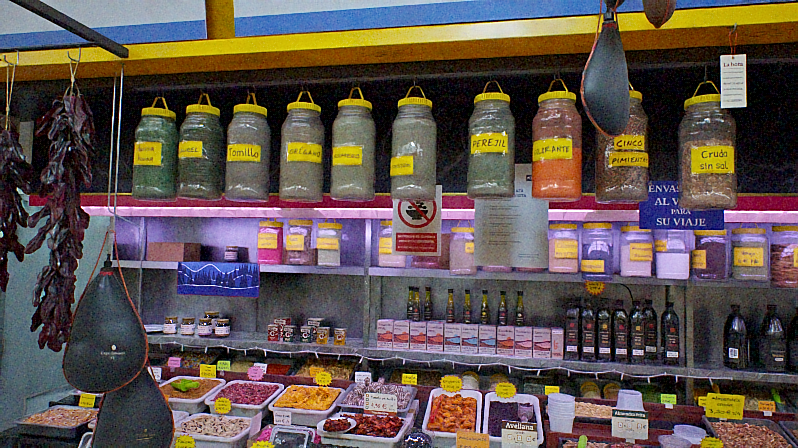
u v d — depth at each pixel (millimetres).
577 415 2364
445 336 2678
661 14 1146
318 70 1730
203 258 3285
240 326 3208
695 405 2510
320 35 1572
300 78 1745
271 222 2597
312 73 1734
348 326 3085
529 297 2891
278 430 2207
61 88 1927
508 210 2100
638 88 1887
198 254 3194
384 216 2381
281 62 1709
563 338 2843
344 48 1563
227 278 2898
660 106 2021
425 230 2159
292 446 2153
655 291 2765
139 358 1673
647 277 2476
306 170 1688
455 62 1640
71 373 1625
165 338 2957
